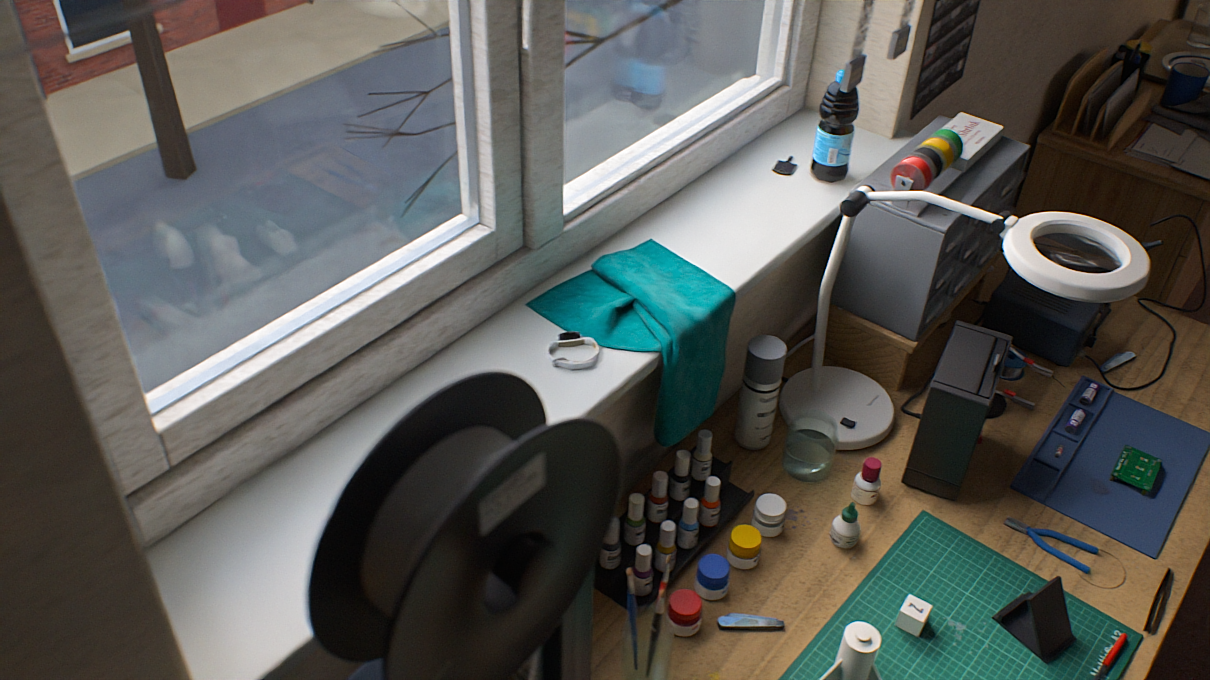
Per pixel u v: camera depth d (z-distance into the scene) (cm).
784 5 162.3
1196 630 221.4
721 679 122.7
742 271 140.7
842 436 151.2
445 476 58.8
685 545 136.1
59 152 79.5
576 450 61.1
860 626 118.5
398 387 121.1
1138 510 144.5
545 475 59.4
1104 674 124.5
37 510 70.4
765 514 136.7
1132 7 269.9
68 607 76.2
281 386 109.2
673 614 125.3
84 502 73.2
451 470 59.1
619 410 134.0
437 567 54.3
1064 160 240.7
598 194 141.1
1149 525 142.5
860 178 160.2
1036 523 142.6
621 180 144.1
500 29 112.2
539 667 91.2
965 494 146.2
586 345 127.9
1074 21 230.0
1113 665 125.4
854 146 167.8
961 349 141.2
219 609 97.2
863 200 137.0
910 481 145.9
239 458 106.8
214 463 104.3
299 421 111.6
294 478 109.9
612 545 127.6
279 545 103.1
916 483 145.6
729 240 146.2
